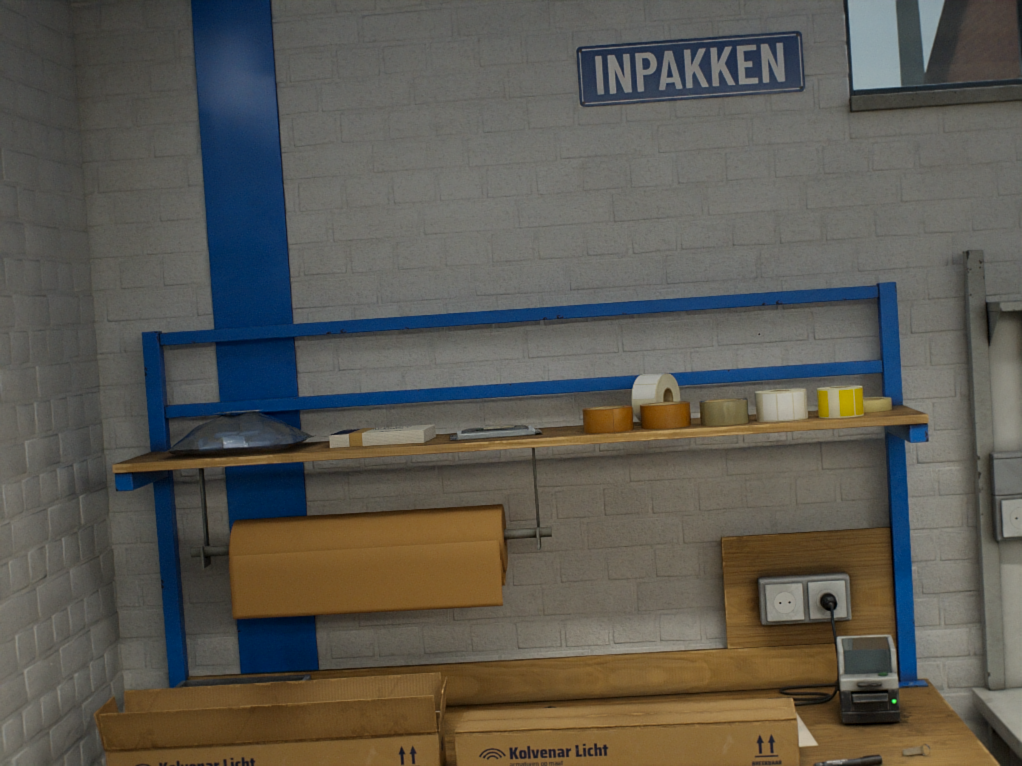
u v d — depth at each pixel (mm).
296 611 3682
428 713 3269
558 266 3923
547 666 3910
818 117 3871
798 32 3857
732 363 3913
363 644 3994
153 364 3911
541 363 3938
